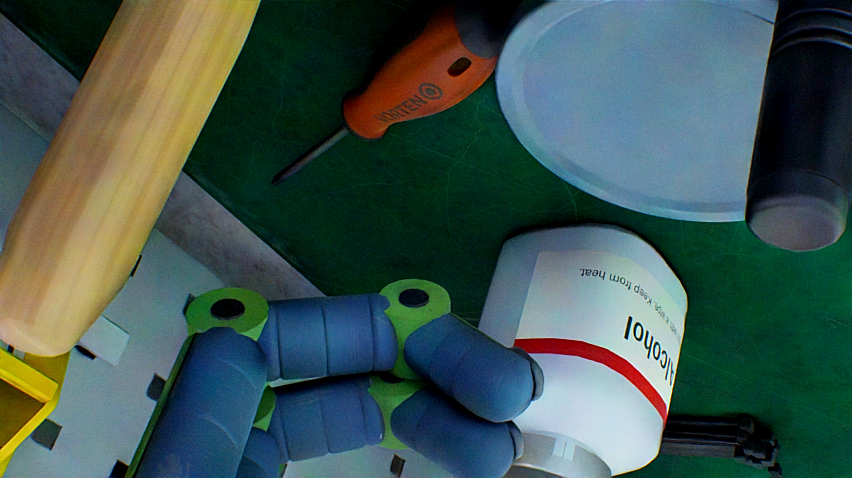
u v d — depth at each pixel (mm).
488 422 221
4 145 422
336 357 224
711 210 306
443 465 224
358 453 564
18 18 408
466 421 221
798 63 181
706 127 280
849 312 420
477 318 508
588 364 384
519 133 300
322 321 224
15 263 164
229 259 569
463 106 379
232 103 416
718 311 445
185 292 485
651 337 404
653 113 281
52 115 494
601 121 289
